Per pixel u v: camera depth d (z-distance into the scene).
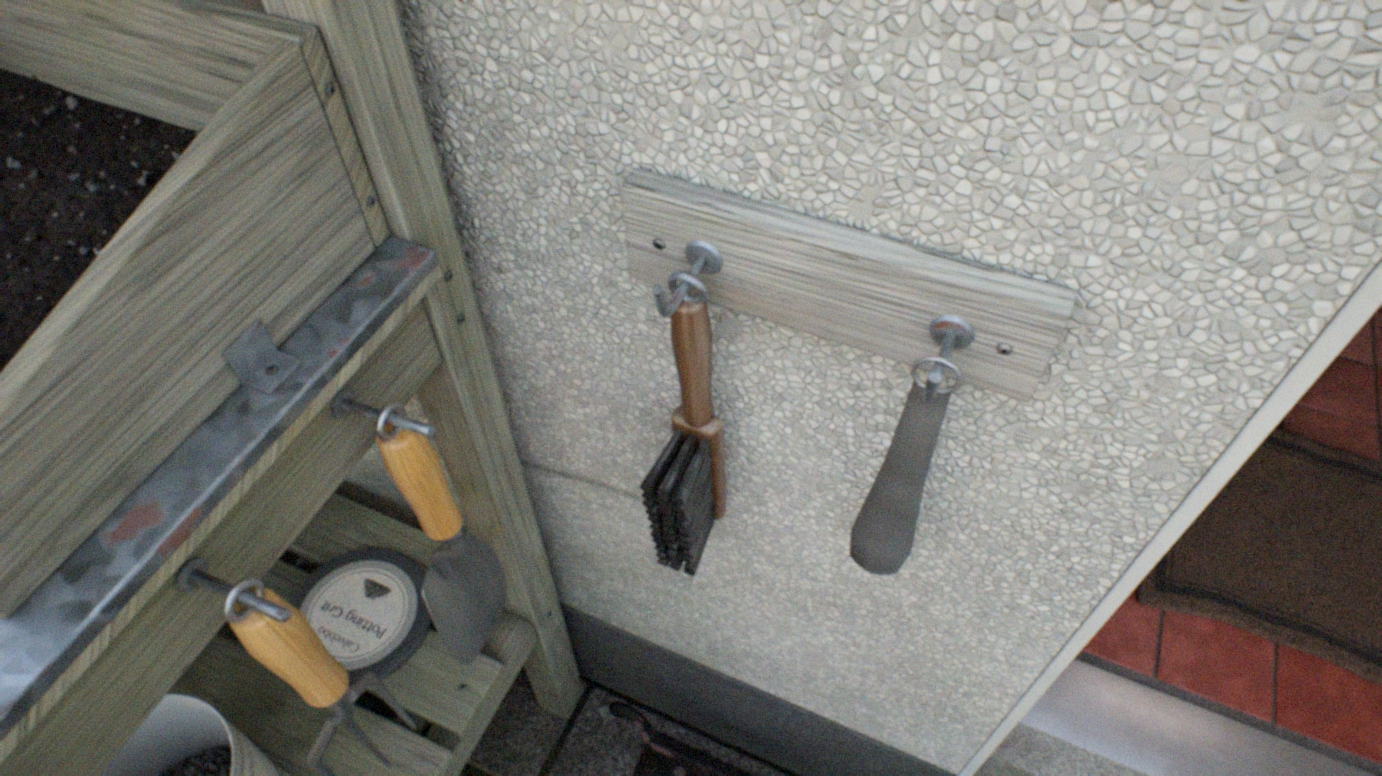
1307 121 0.328
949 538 0.618
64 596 0.370
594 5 0.421
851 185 0.435
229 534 0.460
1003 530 0.586
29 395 0.340
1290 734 1.165
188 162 0.380
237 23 0.416
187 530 0.397
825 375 0.547
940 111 0.387
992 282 0.425
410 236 0.515
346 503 1.003
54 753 0.399
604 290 0.577
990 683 0.747
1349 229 0.350
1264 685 1.203
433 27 0.474
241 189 0.403
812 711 0.961
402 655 0.878
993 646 0.700
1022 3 0.340
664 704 1.148
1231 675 1.211
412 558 0.958
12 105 0.509
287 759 0.825
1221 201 0.364
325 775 0.579
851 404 0.557
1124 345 0.436
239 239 0.411
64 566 0.378
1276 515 1.365
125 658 0.421
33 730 0.385
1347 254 0.358
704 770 1.022
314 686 0.488
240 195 0.403
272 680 0.873
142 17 0.442
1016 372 0.453
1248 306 0.393
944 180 0.411
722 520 0.735
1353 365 1.570
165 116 0.498
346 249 0.482
